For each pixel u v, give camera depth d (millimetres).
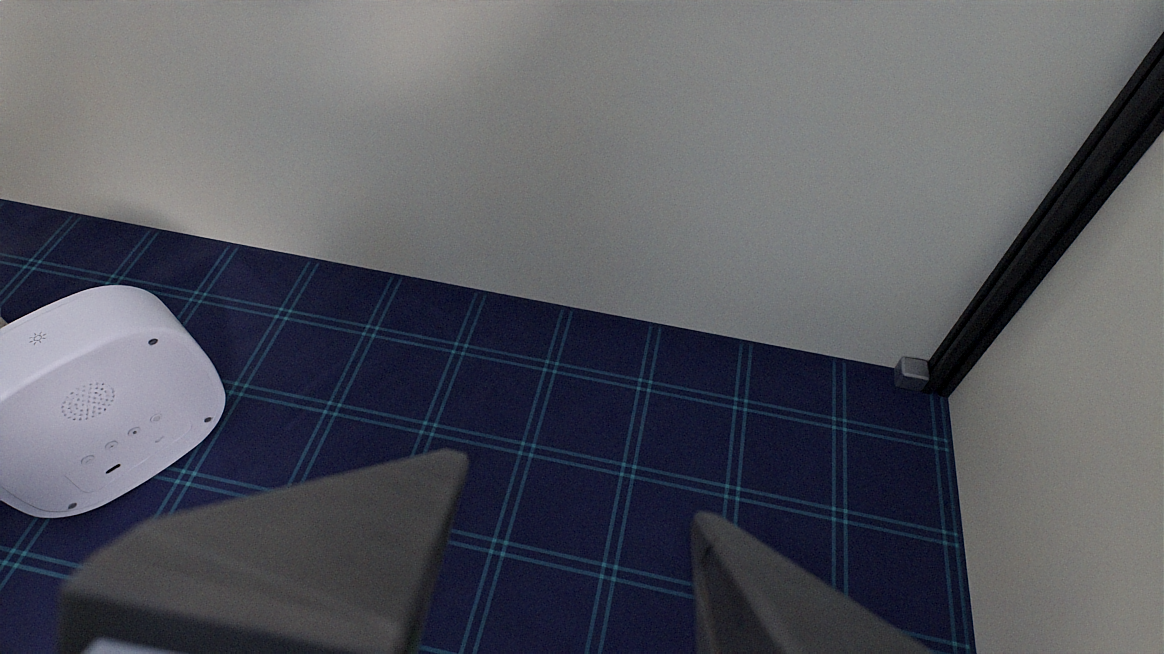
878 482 516
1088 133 397
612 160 477
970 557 479
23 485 427
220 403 500
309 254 621
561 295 593
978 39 371
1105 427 367
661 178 480
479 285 606
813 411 550
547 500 499
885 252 489
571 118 459
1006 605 426
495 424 533
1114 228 392
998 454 468
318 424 528
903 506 506
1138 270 365
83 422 431
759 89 417
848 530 494
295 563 67
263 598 60
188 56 485
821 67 399
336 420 530
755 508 501
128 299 437
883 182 447
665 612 457
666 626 452
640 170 479
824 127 427
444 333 581
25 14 487
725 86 419
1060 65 372
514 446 523
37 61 517
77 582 57
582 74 433
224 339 570
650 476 512
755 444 531
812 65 399
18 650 431
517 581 465
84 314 418
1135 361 354
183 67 493
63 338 406
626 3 394
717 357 576
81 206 636
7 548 467
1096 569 354
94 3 468
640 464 518
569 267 565
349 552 72
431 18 425
